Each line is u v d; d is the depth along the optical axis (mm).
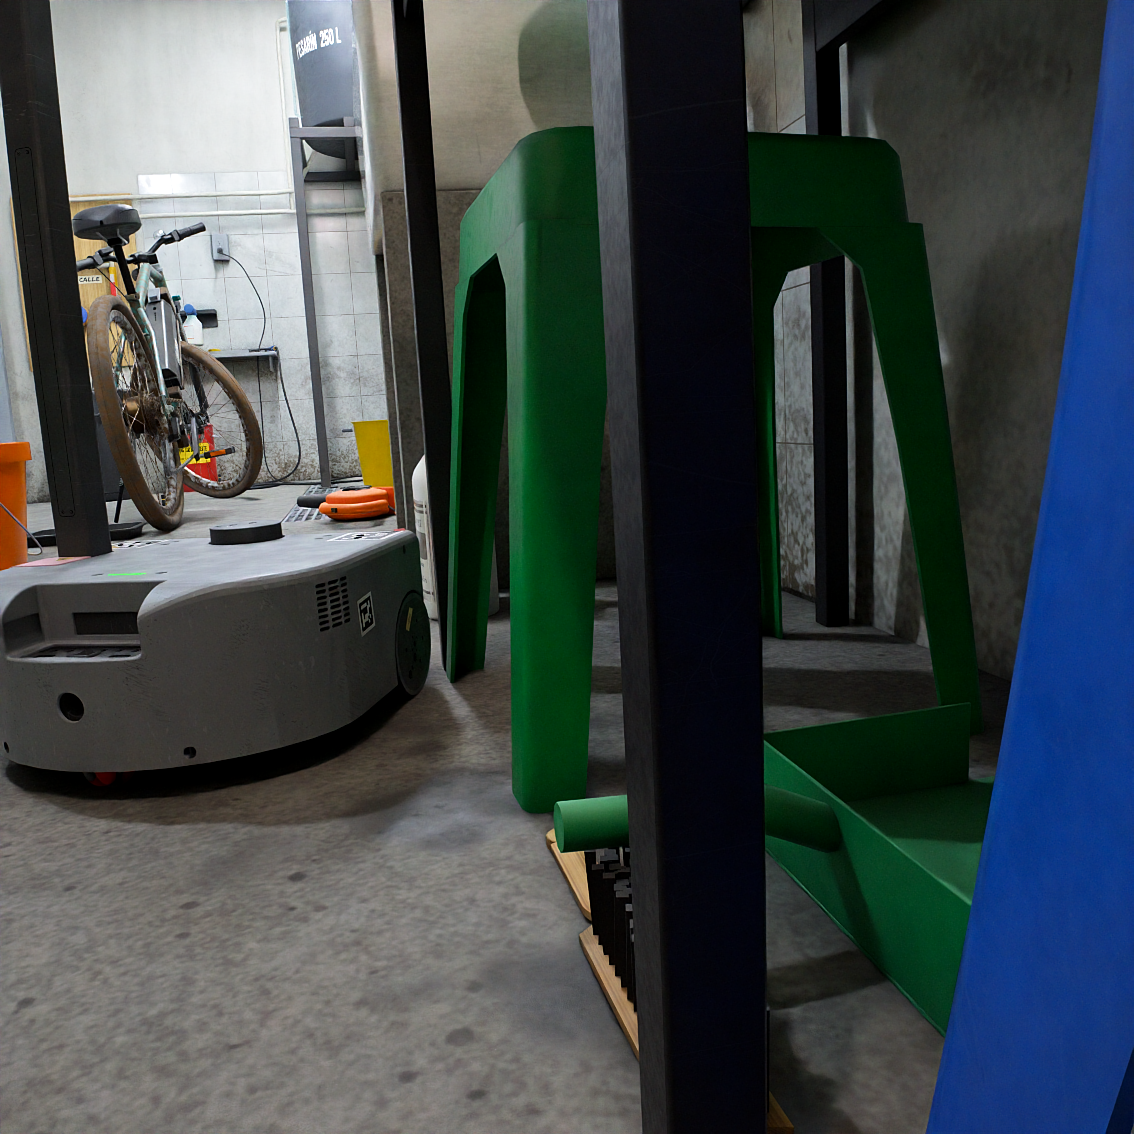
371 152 1315
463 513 939
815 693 836
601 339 610
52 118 805
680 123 204
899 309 669
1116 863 117
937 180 865
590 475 614
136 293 2703
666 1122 246
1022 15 729
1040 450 768
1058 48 696
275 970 451
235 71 4202
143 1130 345
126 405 2437
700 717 227
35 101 784
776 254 881
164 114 4164
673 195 206
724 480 219
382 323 1817
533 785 619
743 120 207
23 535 1594
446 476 949
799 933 459
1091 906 122
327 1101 359
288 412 4485
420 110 888
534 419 604
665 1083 244
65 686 656
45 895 536
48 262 806
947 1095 158
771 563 1019
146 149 4170
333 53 3668
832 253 793
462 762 719
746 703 229
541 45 1322
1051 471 136
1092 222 124
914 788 608
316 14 3657
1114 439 119
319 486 4157
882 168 659
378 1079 371
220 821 632
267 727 692
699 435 216
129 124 4137
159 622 651
